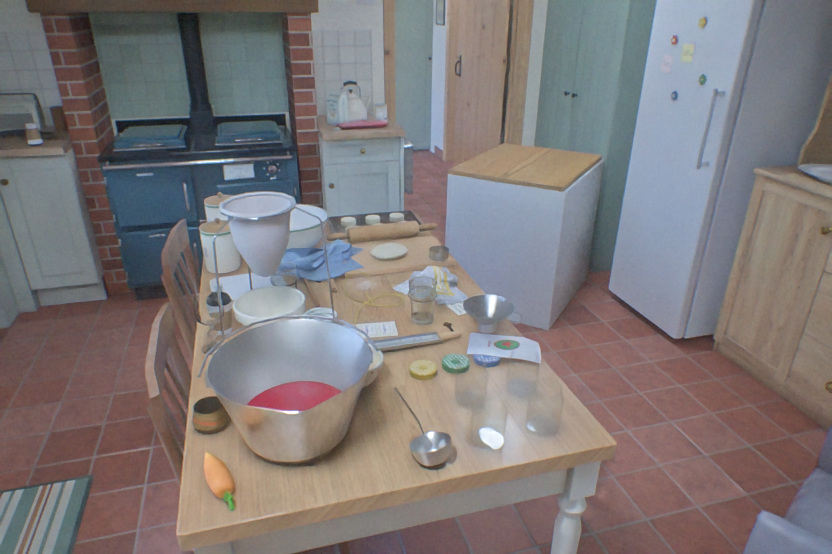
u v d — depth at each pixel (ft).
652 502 6.671
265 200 4.866
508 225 9.805
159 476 7.000
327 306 5.637
